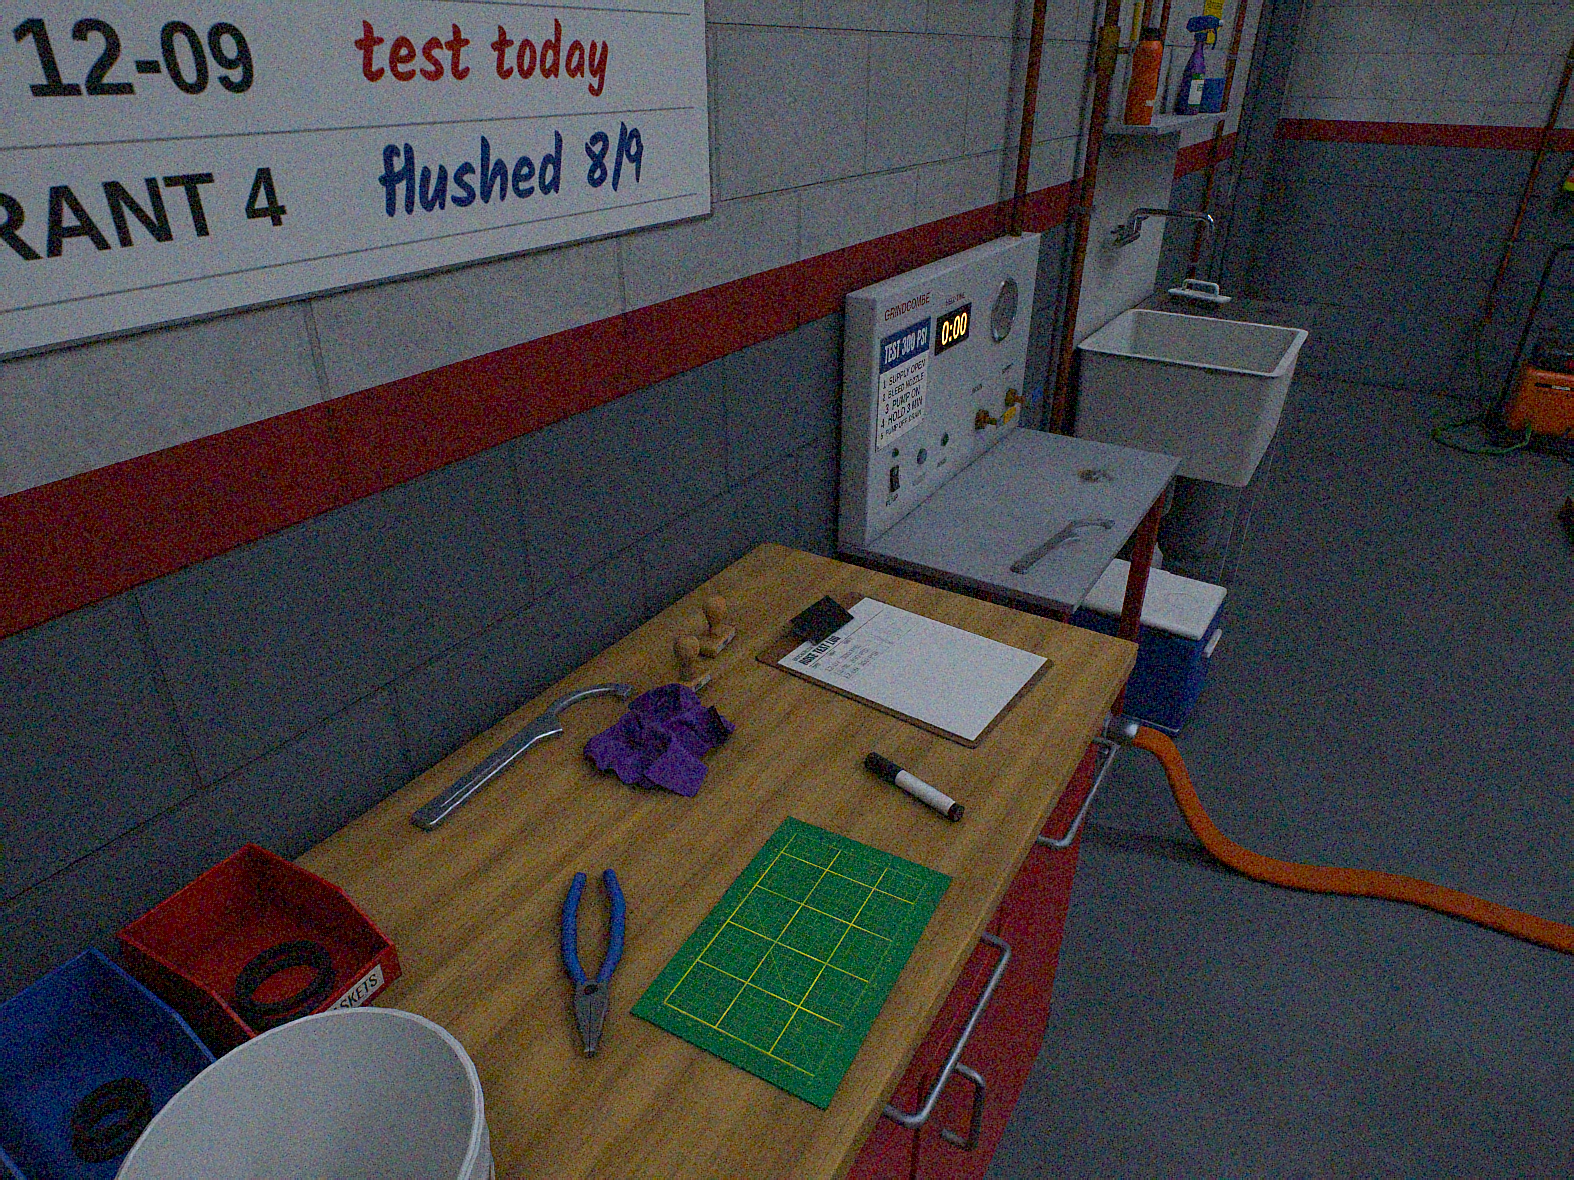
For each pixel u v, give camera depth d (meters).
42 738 0.751
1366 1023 1.864
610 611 1.317
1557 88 4.629
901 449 1.838
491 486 1.079
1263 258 5.538
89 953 0.774
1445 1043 1.828
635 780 1.063
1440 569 3.529
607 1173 0.699
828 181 1.514
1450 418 5.018
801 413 1.624
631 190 1.143
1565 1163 1.631
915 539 1.849
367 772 1.031
